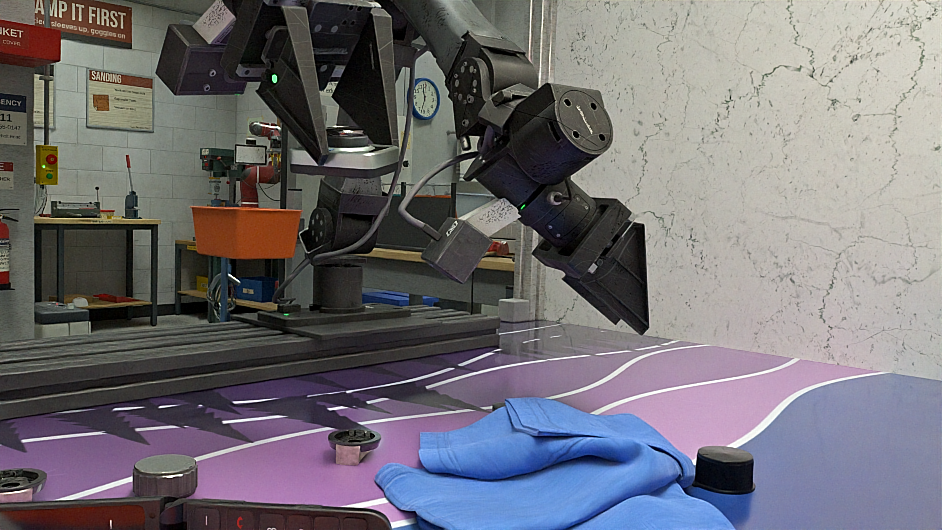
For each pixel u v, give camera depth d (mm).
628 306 737
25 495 485
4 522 354
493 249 2442
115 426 675
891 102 1030
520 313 1374
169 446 627
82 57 6418
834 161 1080
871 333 1054
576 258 698
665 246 1255
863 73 1052
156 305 6490
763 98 1143
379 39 583
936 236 999
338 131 554
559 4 1378
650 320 1276
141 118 6808
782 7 1121
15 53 2986
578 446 532
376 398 807
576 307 1372
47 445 617
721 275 1194
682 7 1224
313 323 955
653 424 746
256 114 7270
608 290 727
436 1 785
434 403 795
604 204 721
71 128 6398
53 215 6031
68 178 6410
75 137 6426
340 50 593
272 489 543
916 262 1016
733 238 1179
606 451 527
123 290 6811
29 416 693
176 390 788
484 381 903
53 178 3337
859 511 541
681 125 1231
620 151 1305
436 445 644
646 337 1261
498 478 560
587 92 668
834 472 623
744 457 576
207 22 629
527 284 1391
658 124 1257
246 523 367
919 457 670
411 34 919
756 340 1160
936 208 999
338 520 365
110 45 6558
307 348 898
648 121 1269
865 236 1056
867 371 1044
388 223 2779
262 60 566
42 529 359
